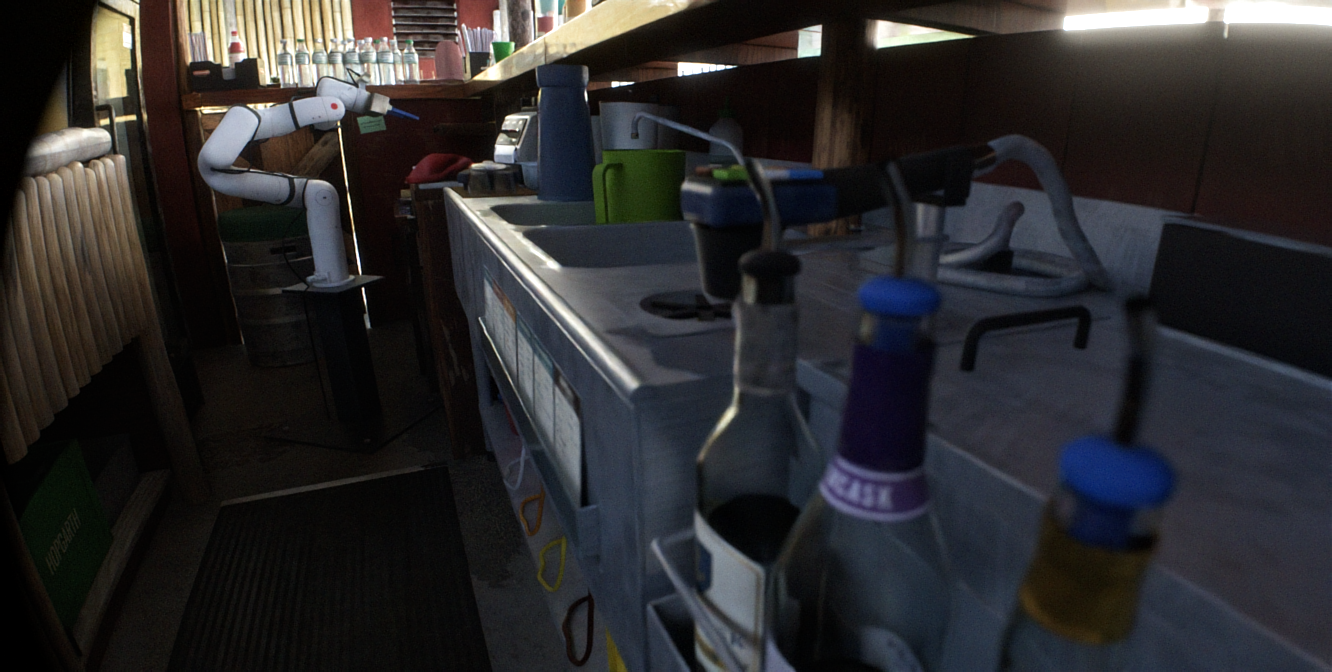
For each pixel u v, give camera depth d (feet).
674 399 1.324
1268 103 1.866
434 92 9.236
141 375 4.837
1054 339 1.645
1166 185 2.229
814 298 2.000
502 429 5.551
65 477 3.572
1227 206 2.054
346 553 4.732
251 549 4.691
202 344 9.021
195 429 6.574
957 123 3.063
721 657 1.054
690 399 1.342
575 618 3.439
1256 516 0.867
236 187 5.421
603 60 4.503
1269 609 0.682
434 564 4.680
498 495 5.623
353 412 6.744
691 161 5.624
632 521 1.417
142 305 4.493
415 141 9.501
